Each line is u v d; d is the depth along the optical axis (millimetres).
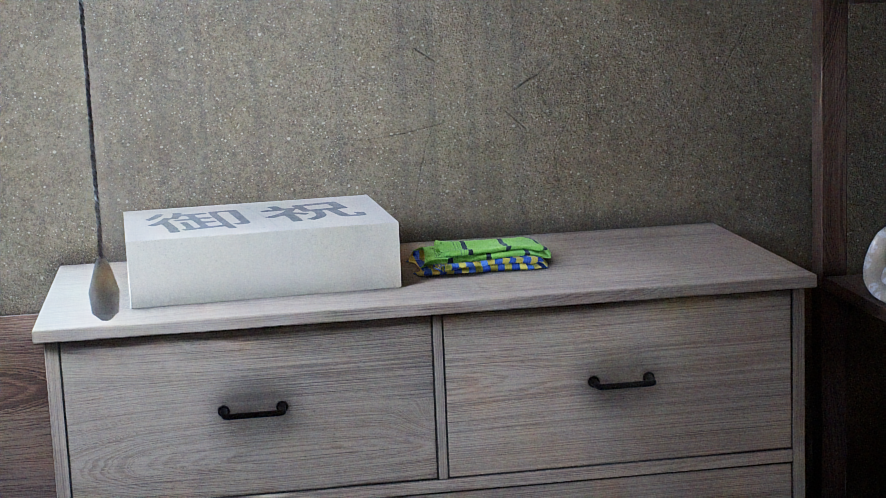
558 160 2590
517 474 2200
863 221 2683
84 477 2114
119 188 2496
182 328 2086
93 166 768
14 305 2503
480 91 2552
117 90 2470
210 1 2468
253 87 2500
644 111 2597
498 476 2196
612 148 2599
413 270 2344
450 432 2177
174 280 2166
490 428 2184
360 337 2136
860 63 2636
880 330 2721
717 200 2640
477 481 2193
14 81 2446
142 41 2463
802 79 2626
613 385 2164
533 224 2602
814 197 2441
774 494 2261
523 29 2546
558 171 2593
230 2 2473
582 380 2191
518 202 2592
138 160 2493
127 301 2212
